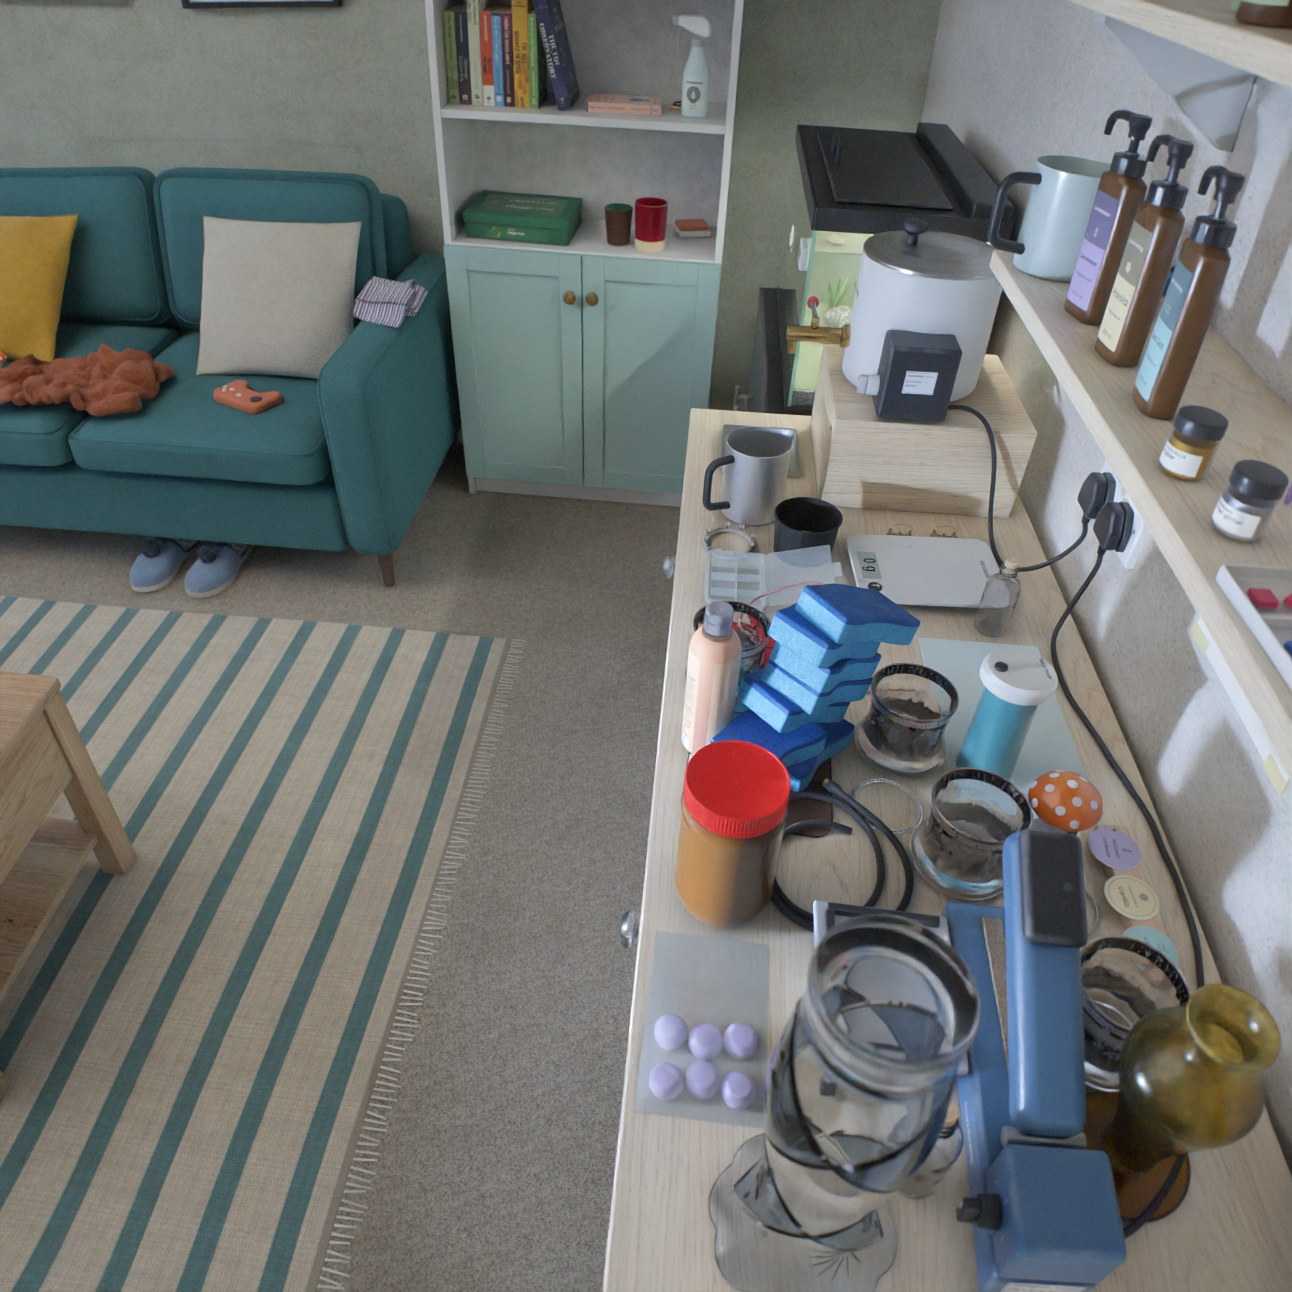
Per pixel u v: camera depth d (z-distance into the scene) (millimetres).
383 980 1606
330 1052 1505
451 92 2242
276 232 2319
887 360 1229
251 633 2293
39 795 1487
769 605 1176
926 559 1236
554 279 2417
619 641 2329
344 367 2061
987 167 1781
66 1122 1386
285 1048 1506
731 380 2882
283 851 1802
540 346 2530
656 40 2323
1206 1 759
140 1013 1536
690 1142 678
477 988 1603
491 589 2474
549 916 1716
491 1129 1427
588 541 2670
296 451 2163
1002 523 1346
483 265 2403
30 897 1561
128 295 2533
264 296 2305
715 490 1390
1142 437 730
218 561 2419
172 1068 1468
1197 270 685
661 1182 656
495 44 2173
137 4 2359
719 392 2909
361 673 2197
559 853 1823
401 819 1871
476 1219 1327
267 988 1585
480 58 2194
